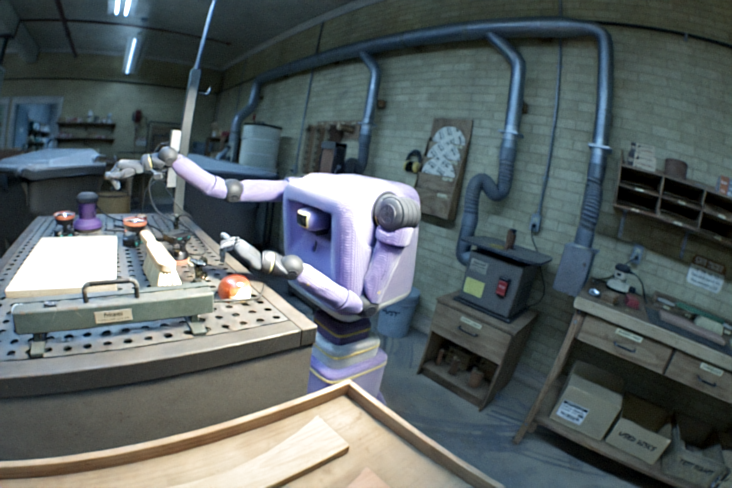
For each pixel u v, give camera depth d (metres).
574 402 1.193
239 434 0.432
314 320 1.278
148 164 0.824
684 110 1.039
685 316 1.024
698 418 0.949
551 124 1.719
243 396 0.590
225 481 0.323
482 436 1.408
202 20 3.447
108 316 0.430
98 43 3.695
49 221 0.962
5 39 1.781
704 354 0.676
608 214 1.508
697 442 0.817
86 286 0.404
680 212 1.152
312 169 3.363
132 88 4.847
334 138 3.100
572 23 1.317
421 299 2.584
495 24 1.685
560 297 1.758
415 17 2.395
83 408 0.355
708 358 0.658
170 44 4.333
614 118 1.401
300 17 3.421
